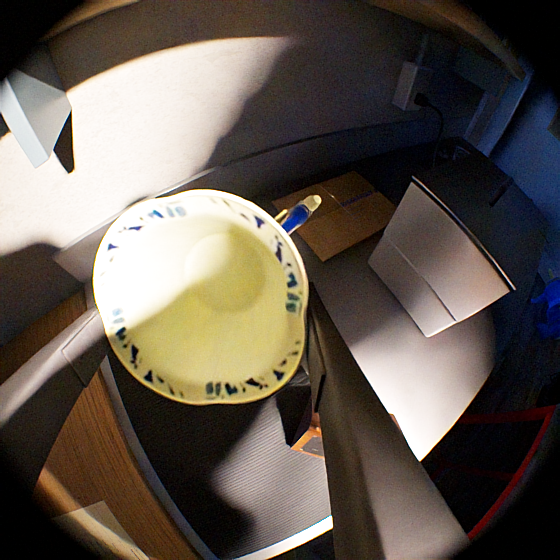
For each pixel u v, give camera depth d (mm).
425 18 164
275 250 71
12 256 236
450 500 698
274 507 220
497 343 326
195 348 102
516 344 1136
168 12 142
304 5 194
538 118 772
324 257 407
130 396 287
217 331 116
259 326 108
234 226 85
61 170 220
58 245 296
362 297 376
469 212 208
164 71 208
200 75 239
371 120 476
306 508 218
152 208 66
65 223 280
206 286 127
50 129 110
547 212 1070
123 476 225
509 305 364
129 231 69
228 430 275
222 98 286
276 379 78
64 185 239
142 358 82
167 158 319
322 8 205
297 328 75
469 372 306
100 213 315
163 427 270
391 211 468
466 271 219
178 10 145
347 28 248
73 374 55
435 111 554
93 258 353
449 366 314
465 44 253
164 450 253
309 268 401
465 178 242
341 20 231
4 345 295
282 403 295
